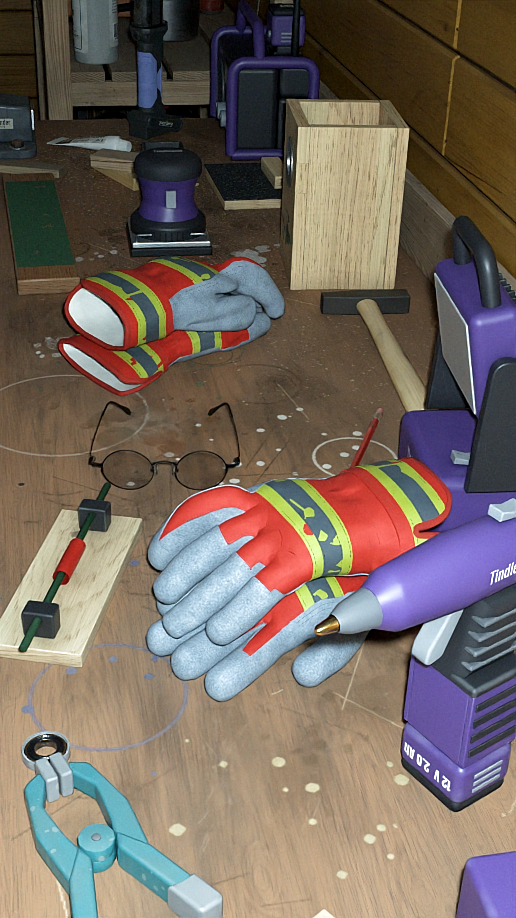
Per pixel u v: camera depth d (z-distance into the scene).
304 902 0.684
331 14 1.961
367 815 0.742
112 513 1.025
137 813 0.737
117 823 0.706
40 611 0.851
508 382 0.913
